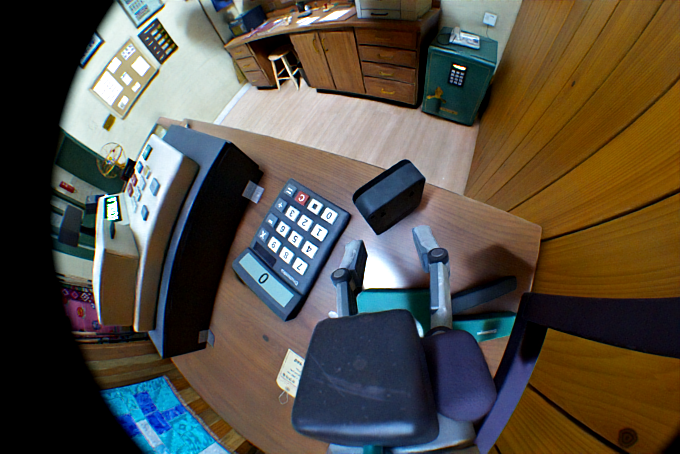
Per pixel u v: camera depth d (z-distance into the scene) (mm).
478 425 89
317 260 251
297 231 263
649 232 84
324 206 276
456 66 967
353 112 1509
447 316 66
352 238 279
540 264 263
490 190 695
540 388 134
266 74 1439
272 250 253
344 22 822
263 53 1252
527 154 437
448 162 1348
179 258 159
